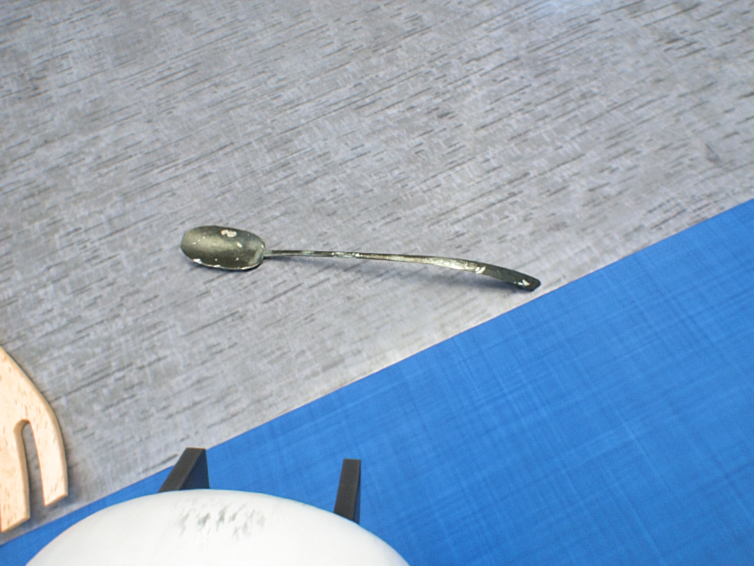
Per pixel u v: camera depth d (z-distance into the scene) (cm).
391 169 33.6
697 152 32.4
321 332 29.0
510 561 23.6
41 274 32.1
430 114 35.4
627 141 33.1
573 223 30.8
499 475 25.2
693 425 25.5
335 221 32.2
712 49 36.0
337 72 37.8
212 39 40.4
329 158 34.4
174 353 29.2
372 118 35.6
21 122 38.0
